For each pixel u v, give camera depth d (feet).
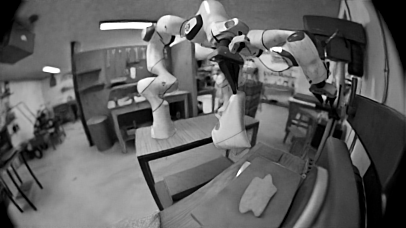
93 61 5.316
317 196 0.254
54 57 4.293
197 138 2.537
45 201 1.736
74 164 4.524
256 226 0.414
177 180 3.501
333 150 0.392
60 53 4.343
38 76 5.378
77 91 5.166
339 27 0.842
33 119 5.310
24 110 3.745
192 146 2.451
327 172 0.328
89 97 5.785
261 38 1.560
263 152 1.806
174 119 8.933
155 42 2.053
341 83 1.344
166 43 2.195
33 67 3.138
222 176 1.442
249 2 3.239
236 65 1.089
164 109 2.405
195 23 1.071
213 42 1.069
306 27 1.475
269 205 0.511
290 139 6.675
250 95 6.703
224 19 0.937
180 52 7.601
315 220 0.199
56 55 4.224
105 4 2.364
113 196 3.395
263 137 7.242
